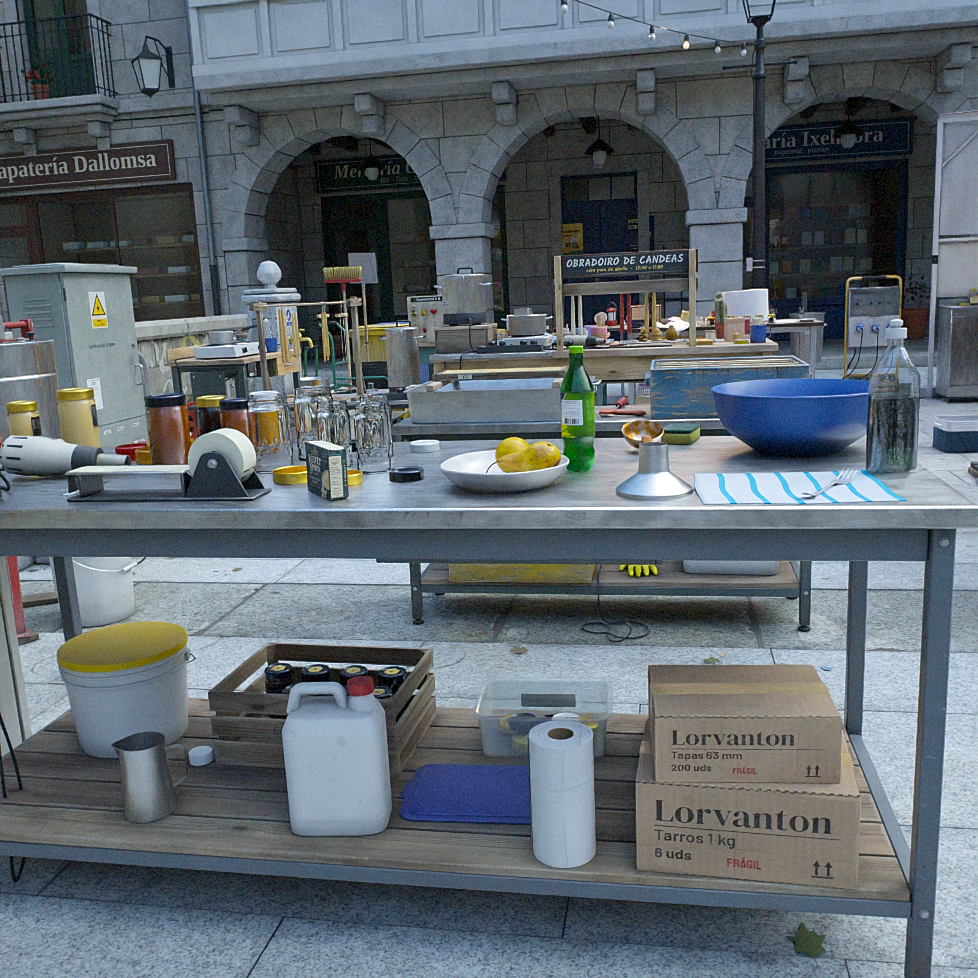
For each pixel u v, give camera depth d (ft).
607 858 5.539
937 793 4.948
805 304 29.744
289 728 5.786
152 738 6.346
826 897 5.191
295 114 40.181
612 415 11.037
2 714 7.679
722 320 17.761
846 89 36.617
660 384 10.442
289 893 6.435
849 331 29.478
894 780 7.509
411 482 5.764
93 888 6.582
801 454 5.962
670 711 5.228
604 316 25.106
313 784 5.820
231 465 5.473
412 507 5.086
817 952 5.616
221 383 18.873
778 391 6.682
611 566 11.650
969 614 11.053
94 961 5.836
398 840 5.822
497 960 5.695
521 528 4.980
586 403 5.718
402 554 5.249
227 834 5.971
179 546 5.483
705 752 5.200
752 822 5.195
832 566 13.119
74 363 14.421
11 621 7.799
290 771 5.832
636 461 6.106
